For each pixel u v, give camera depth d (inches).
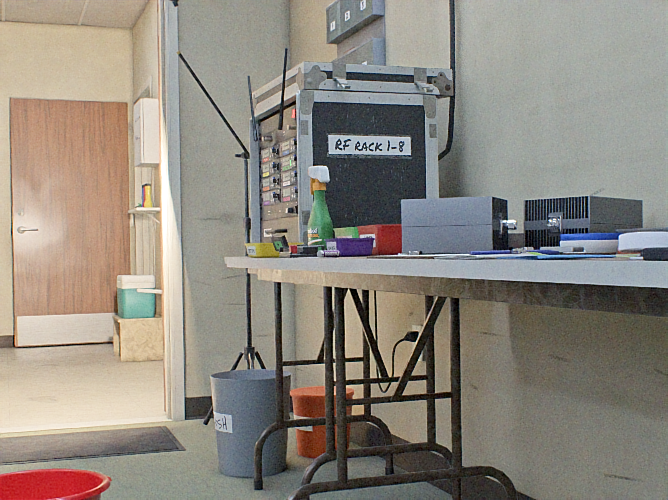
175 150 168.79
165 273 169.60
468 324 110.24
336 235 94.87
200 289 170.61
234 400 124.91
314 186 92.20
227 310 172.20
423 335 82.71
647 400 79.67
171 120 168.58
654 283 31.43
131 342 263.03
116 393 203.48
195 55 170.51
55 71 315.67
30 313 308.41
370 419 123.66
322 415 135.39
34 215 309.02
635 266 32.37
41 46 314.25
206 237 171.01
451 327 92.14
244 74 173.43
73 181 313.49
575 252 58.29
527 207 77.54
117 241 318.52
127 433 156.75
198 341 170.45
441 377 117.32
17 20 309.60
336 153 101.30
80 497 96.01
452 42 110.56
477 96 107.17
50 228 310.79
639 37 79.81
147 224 322.23
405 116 103.94
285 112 108.02
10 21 310.34
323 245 85.67
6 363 264.15
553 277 37.22
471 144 108.74
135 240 322.71
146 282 266.20
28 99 308.53
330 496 115.06
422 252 71.87
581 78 87.91
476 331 108.40
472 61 108.15
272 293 174.96
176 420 168.62
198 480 124.35
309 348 167.99
